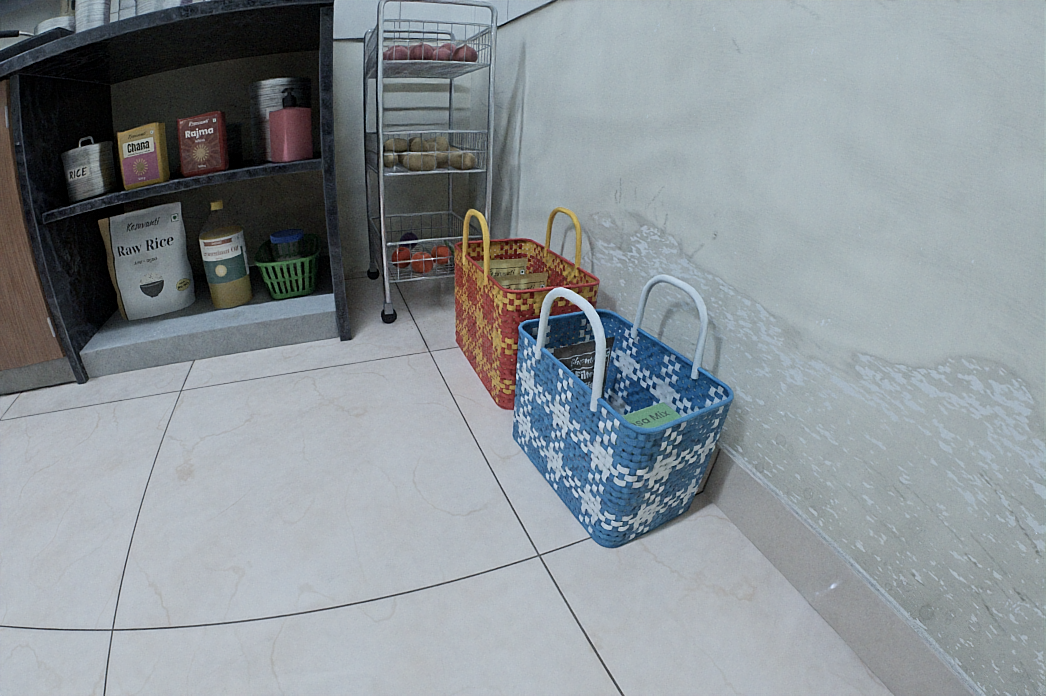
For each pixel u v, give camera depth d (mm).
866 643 361
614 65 699
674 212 654
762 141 468
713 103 524
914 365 334
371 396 882
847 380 418
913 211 308
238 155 1067
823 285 433
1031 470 205
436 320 1213
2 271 602
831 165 387
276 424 779
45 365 771
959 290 276
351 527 587
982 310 255
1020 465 217
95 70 683
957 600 262
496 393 864
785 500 510
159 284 986
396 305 1298
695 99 552
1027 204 190
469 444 768
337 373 952
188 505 574
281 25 786
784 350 503
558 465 646
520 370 706
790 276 477
